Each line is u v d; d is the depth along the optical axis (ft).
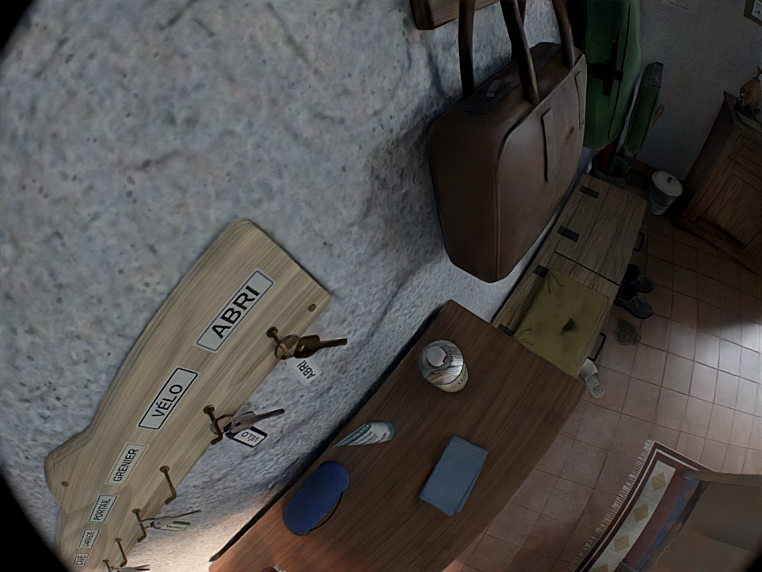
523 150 0.657
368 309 1.081
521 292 3.425
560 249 3.577
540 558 2.566
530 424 1.162
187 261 0.465
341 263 0.837
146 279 0.405
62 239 0.244
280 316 0.656
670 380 3.346
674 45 2.883
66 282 0.267
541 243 3.909
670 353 3.567
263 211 0.558
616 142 3.800
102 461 0.329
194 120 0.361
